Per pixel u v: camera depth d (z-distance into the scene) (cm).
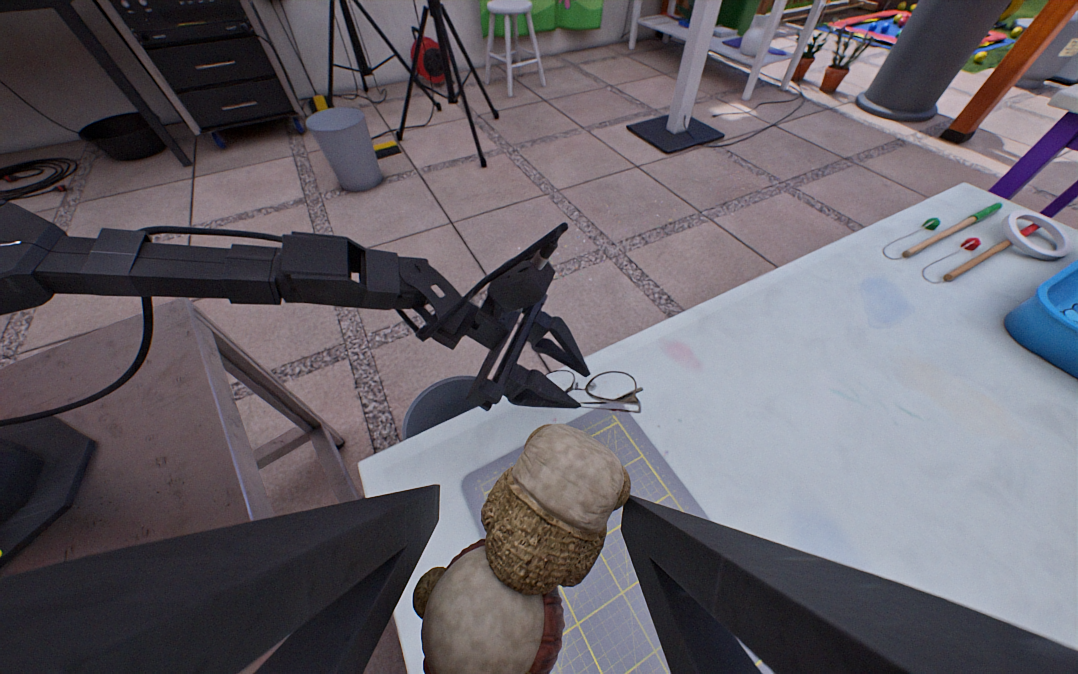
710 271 149.6
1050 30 174.1
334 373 120.6
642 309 137.1
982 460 43.0
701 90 266.3
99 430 47.1
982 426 45.6
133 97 176.1
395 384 118.0
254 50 189.7
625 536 9.2
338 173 179.0
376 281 32.4
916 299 58.8
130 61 212.0
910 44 215.1
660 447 44.2
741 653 6.2
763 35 228.5
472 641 6.5
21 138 212.5
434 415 92.0
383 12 248.3
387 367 121.9
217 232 32.9
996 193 82.7
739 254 155.9
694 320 56.3
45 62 198.6
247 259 29.6
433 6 170.4
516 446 44.3
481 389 33.2
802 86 270.2
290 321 134.3
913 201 179.2
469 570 7.3
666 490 40.8
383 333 130.7
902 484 41.4
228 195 185.1
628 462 42.7
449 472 42.5
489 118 239.1
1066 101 68.7
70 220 172.9
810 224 168.3
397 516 7.0
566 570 7.2
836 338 54.1
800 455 43.5
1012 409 47.0
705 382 49.6
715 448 44.1
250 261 29.6
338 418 110.8
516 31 259.3
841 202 179.0
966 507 39.9
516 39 263.6
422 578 8.2
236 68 191.1
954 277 60.5
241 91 197.9
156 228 29.4
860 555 37.2
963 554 37.3
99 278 25.6
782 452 43.7
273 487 98.7
